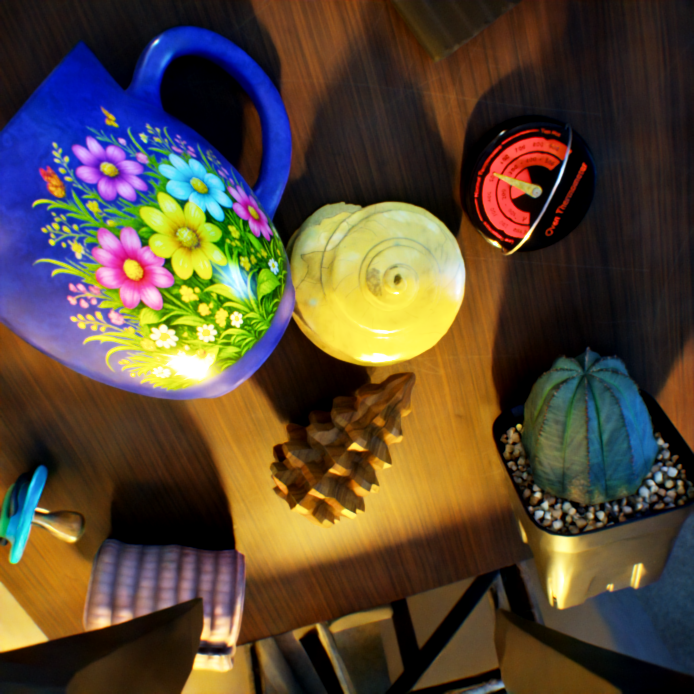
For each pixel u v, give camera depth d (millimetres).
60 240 218
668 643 1489
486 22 282
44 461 376
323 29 288
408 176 324
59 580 419
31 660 132
